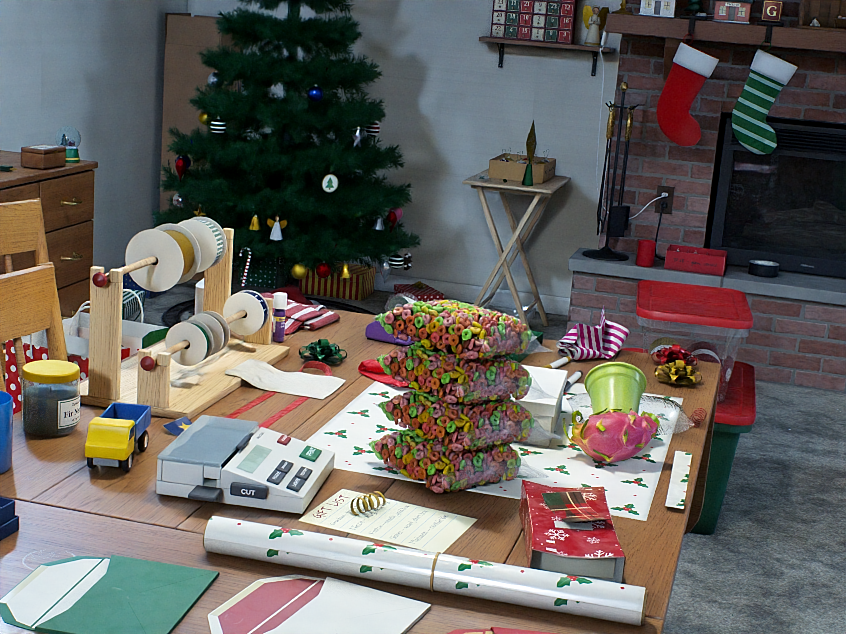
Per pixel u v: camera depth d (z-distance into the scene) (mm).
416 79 6185
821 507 4033
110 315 1999
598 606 1448
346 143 5528
